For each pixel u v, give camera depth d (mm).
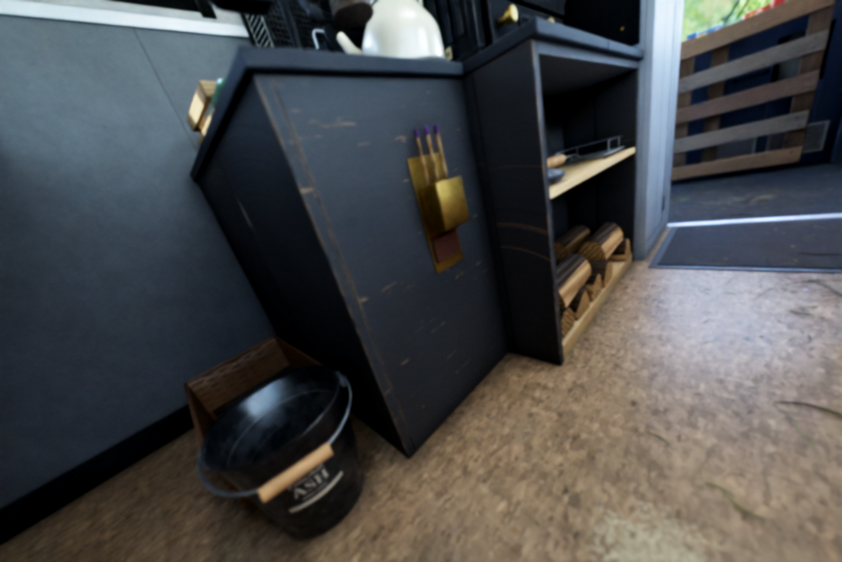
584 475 417
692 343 593
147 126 659
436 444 530
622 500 377
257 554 434
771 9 1352
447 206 449
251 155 393
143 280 683
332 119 353
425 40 474
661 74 861
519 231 555
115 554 495
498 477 446
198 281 754
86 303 625
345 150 369
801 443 384
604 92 854
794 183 1310
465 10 556
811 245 801
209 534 484
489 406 580
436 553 377
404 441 502
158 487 612
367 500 467
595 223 1028
